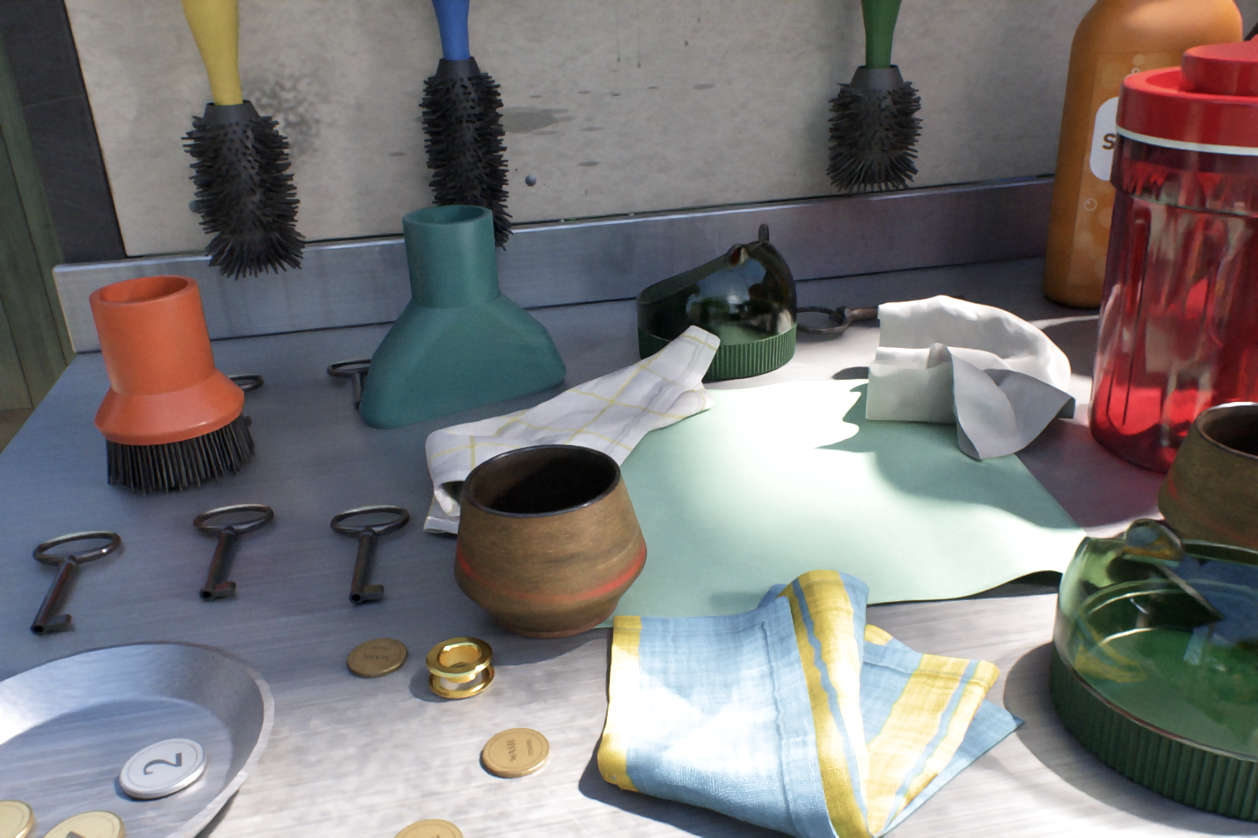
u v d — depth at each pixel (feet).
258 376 2.212
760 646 1.288
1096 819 1.057
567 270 2.583
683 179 2.595
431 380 1.980
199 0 2.077
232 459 1.825
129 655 1.291
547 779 1.137
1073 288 2.402
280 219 2.287
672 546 1.557
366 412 1.986
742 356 2.118
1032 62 2.651
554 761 1.161
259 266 2.270
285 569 1.549
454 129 2.241
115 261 2.394
